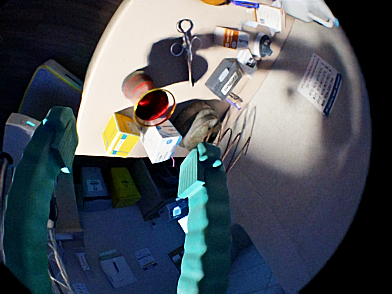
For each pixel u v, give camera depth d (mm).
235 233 1904
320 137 184
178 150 463
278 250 189
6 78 378
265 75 328
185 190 106
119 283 615
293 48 231
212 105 379
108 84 200
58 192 810
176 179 1993
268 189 302
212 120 311
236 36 181
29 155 58
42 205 52
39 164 60
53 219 274
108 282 619
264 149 337
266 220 274
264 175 323
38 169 57
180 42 202
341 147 109
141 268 950
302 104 238
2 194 168
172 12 153
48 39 467
